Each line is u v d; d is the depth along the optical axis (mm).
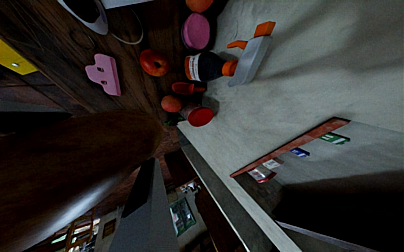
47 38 154
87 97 233
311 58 139
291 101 178
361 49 107
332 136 207
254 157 323
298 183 426
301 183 415
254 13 170
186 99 380
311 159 348
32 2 130
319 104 151
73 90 213
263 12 160
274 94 197
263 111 231
